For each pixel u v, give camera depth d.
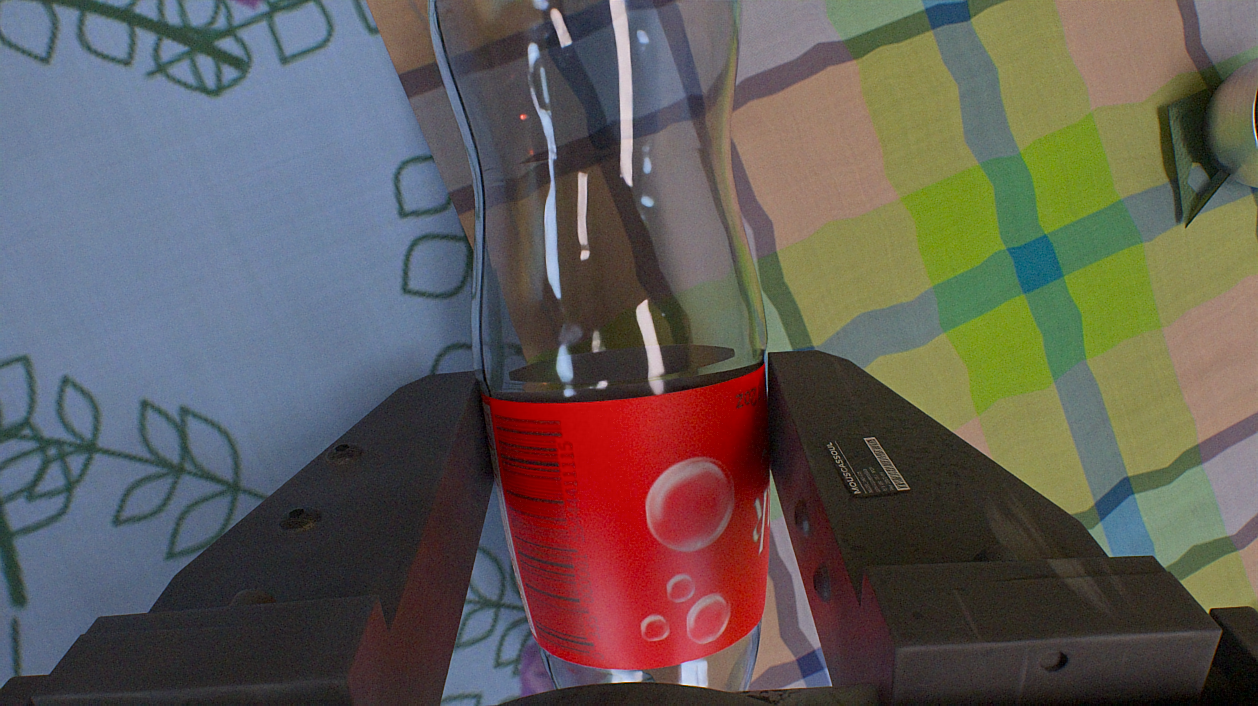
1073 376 0.227
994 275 0.221
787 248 0.208
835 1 0.208
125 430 0.178
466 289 0.193
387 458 0.138
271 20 0.182
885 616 0.090
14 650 0.175
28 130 0.173
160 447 0.180
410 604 0.111
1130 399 0.231
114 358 0.177
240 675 0.089
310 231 0.185
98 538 0.178
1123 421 0.231
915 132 0.214
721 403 0.147
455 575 0.136
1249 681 0.091
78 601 0.178
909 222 0.215
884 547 0.110
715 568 0.151
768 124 0.206
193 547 0.182
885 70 0.212
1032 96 0.221
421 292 0.190
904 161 0.214
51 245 0.174
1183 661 0.088
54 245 0.174
